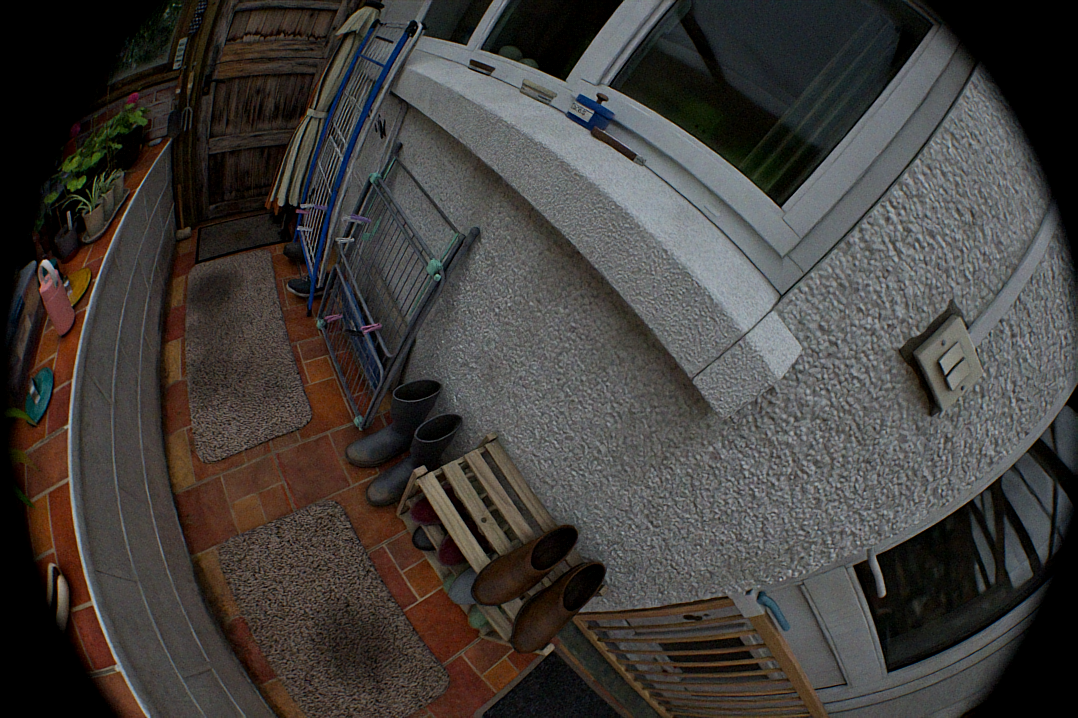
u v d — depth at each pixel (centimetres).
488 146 50.3
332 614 68.9
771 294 36.6
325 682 53.9
